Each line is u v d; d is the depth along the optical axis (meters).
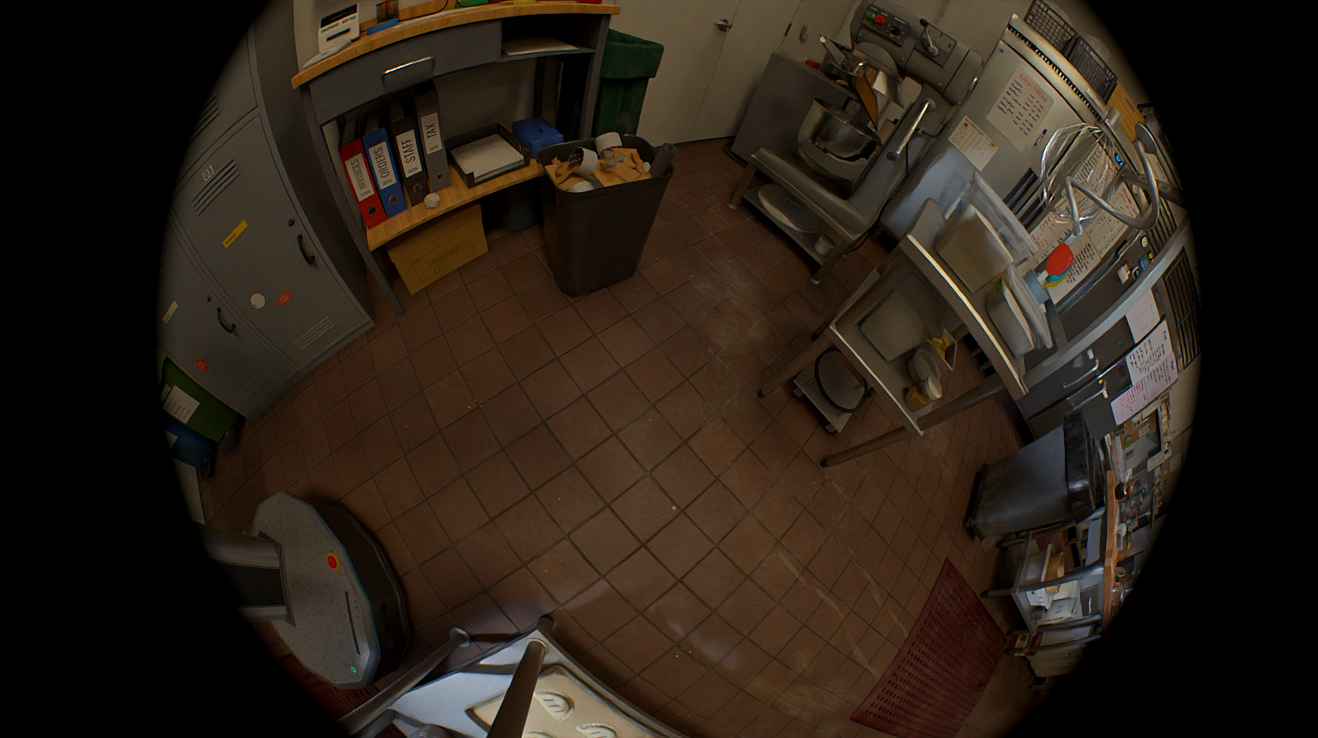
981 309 0.483
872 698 0.504
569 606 0.645
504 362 0.983
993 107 0.909
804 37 1.704
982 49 1.036
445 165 0.802
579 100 1.075
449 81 0.774
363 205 0.624
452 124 0.932
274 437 0.471
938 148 1.340
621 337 1.155
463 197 0.862
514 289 1.136
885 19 0.705
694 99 1.779
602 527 0.805
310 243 0.473
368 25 0.338
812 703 0.522
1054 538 1.064
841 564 0.874
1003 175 1.078
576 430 0.940
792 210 1.713
